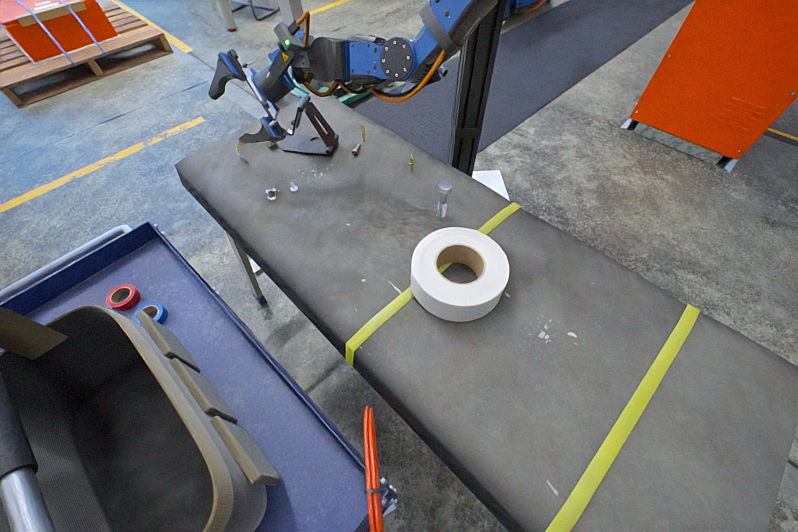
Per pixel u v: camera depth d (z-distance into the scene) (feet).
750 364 1.621
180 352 1.902
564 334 1.722
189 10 11.181
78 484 1.669
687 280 4.836
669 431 1.467
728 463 1.389
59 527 1.432
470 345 1.705
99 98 8.017
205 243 5.377
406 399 1.581
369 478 1.552
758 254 5.079
